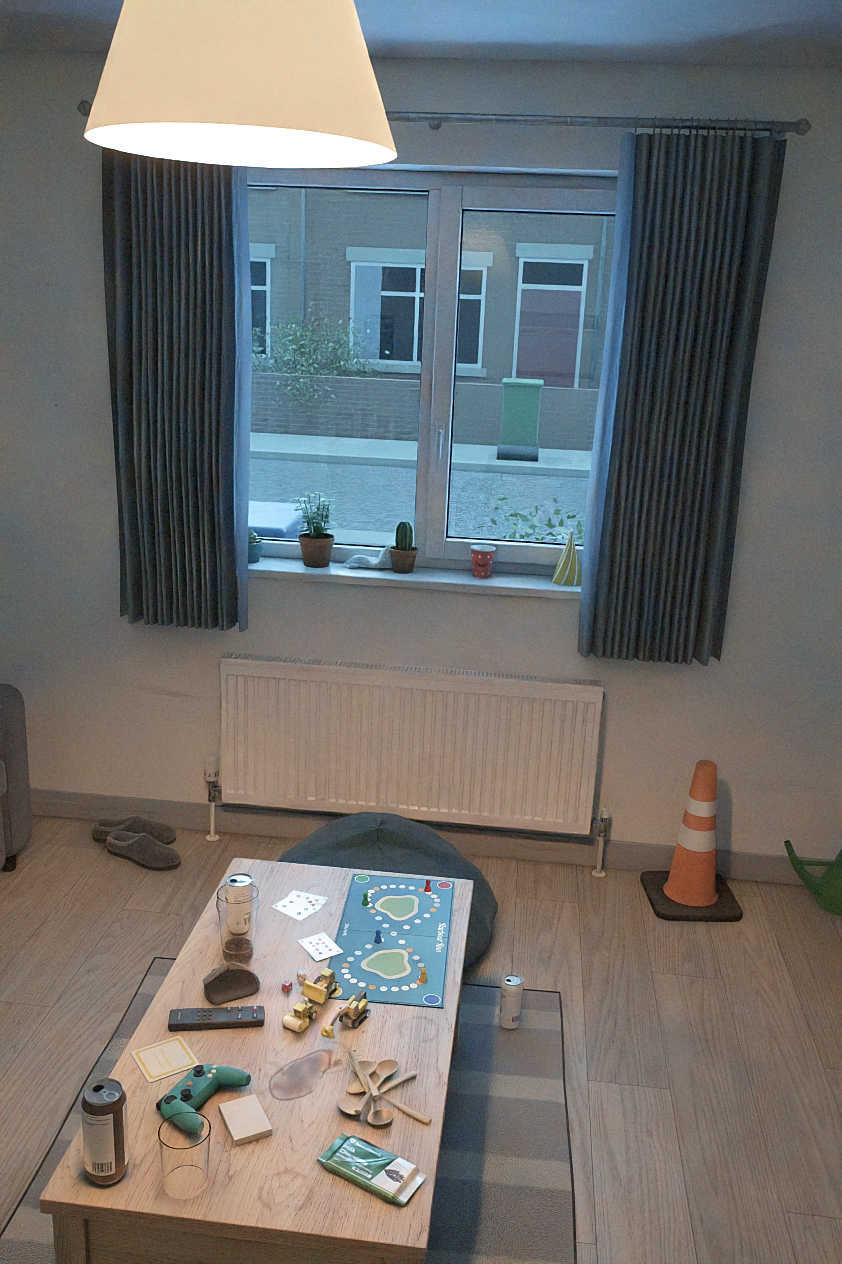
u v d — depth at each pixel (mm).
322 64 1081
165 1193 1638
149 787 3699
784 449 3157
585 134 2986
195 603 3359
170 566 3375
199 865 3476
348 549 3533
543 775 3430
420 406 3380
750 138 2844
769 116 2922
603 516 3196
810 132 2922
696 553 3157
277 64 1056
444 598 3397
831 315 3042
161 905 3239
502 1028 2743
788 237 2999
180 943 3053
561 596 3322
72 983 2856
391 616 3433
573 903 3347
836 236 2985
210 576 3341
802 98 2902
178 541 3314
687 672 3374
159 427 3219
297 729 3475
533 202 3159
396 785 3497
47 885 3321
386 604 3424
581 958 3064
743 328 2967
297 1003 2031
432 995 2131
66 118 3128
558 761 3404
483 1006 2826
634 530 3143
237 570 3319
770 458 3168
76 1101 2437
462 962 2248
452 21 2583
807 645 3308
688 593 3184
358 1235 1579
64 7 2607
